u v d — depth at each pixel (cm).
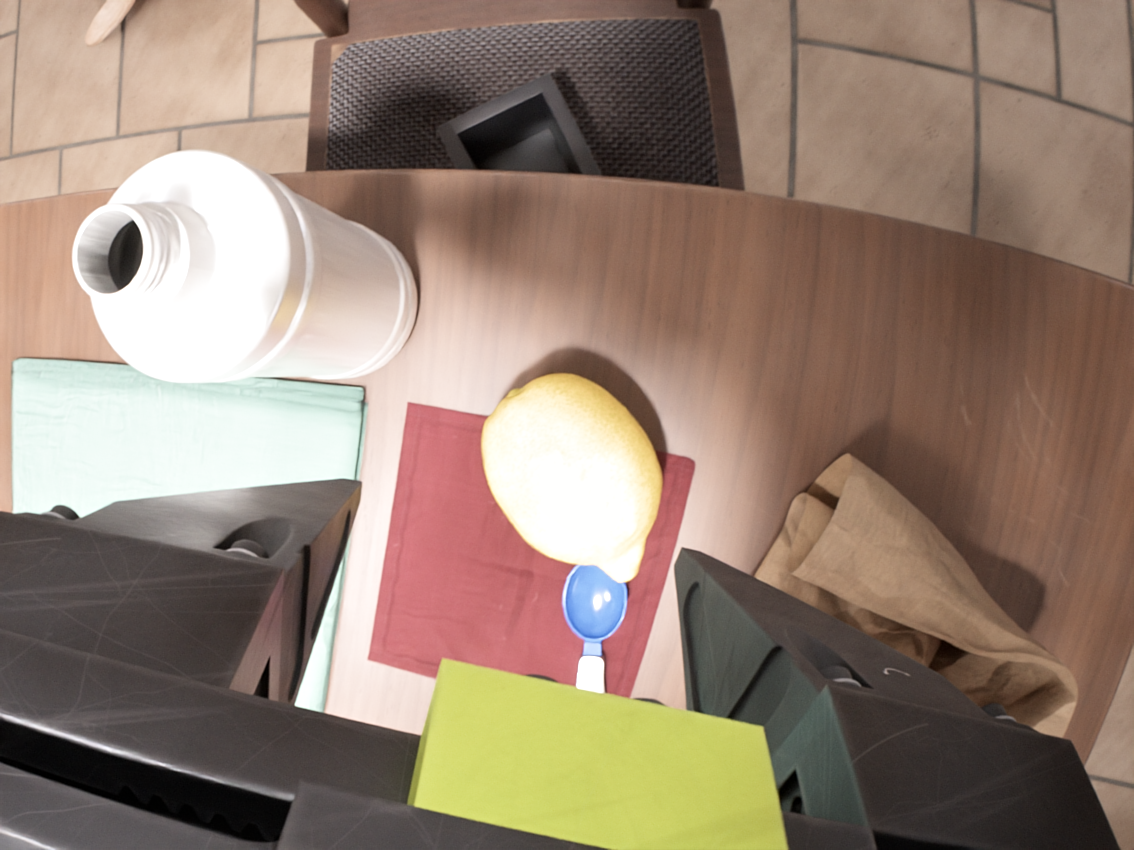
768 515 30.1
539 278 32.2
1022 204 58.3
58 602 7.9
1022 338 21.6
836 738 6.3
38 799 5.9
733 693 9.2
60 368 46.1
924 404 25.0
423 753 5.2
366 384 37.9
